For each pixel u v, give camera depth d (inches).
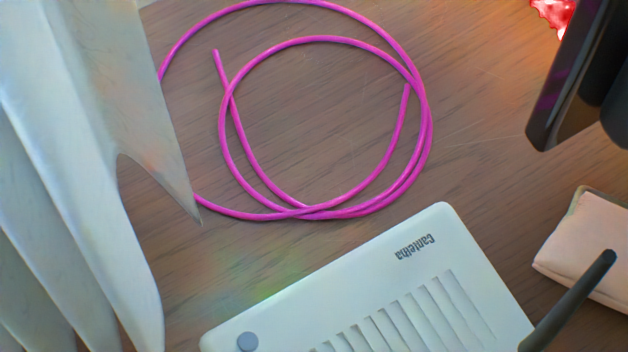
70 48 20.10
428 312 23.39
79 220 14.70
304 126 26.64
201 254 25.28
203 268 25.15
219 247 25.36
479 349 23.16
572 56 19.89
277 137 26.51
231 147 26.40
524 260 25.30
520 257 25.33
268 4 28.05
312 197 25.89
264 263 25.21
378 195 25.93
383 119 26.74
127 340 24.43
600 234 23.84
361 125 26.67
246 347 22.90
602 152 26.45
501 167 26.25
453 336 23.27
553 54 27.56
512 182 26.10
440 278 23.70
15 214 14.17
